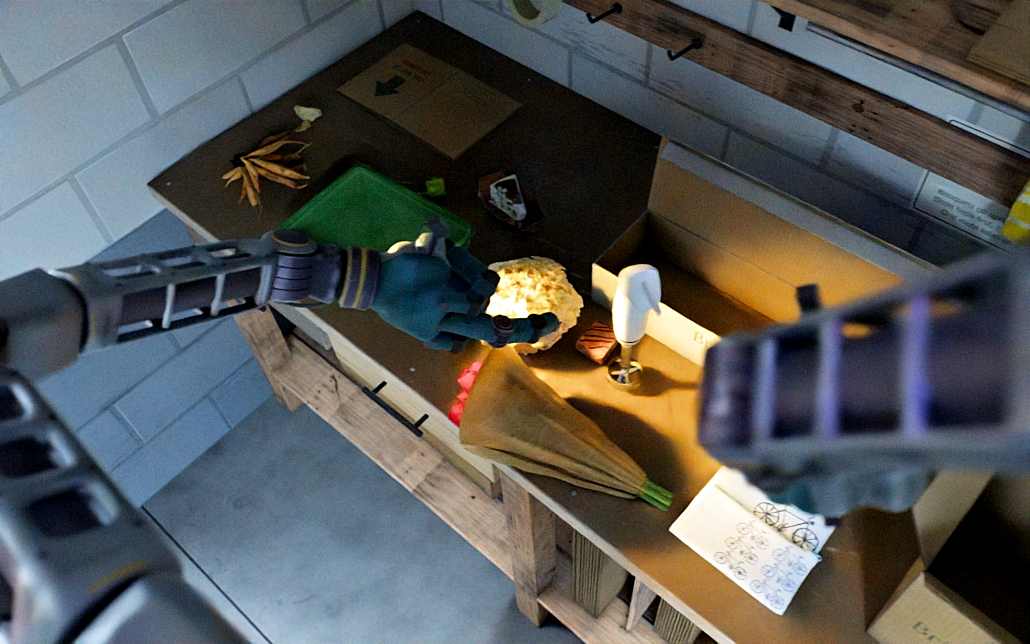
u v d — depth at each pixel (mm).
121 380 1983
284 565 2160
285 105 1878
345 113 1858
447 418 1387
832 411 394
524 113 1845
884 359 359
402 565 2152
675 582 1210
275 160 1748
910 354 337
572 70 1855
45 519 564
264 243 1049
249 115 1877
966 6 1064
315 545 2190
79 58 1512
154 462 2218
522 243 1613
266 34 1804
